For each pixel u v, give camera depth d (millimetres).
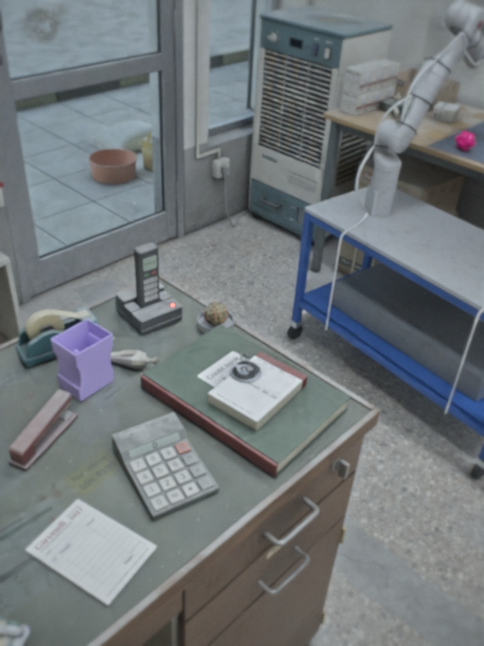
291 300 2962
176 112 2988
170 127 3012
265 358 1176
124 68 2686
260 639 1294
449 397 2150
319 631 1706
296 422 1079
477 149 2458
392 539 1948
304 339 2729
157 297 1327
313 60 2889
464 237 2243
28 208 2655
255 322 2810
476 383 2107
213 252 3279
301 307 2601
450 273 2042
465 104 2930
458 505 2063
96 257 3046
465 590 1823
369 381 2531
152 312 1301
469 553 1922
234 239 3399
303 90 3200
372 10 3064
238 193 3565
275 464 1003
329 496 1203
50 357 1215
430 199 2750
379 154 2239
